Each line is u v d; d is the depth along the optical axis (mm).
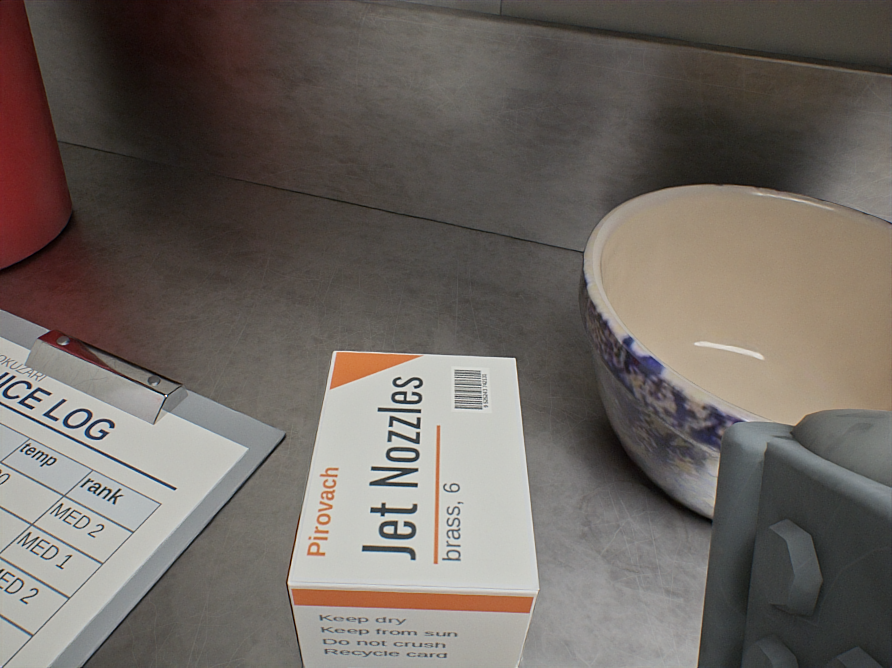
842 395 392
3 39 418
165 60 540
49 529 323
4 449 357
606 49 433
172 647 289
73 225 528
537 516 346
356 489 242
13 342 421
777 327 416
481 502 240
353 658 247
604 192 493
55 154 498
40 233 491
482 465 252
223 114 555
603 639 299
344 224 546
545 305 478
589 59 440
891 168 425
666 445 298
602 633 301
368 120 517
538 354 438
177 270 490
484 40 453
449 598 218
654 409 283
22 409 379
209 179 591
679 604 313
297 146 551
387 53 480
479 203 531
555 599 312
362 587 216
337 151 542
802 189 449
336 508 236
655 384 276
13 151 447
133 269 488
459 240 536
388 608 223
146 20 523
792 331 413
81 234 519
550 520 344
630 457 352
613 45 430
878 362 378
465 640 237
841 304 392
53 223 502
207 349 428
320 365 422
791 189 451
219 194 573
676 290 415
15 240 474
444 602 220
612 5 429
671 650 297
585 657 293
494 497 242
